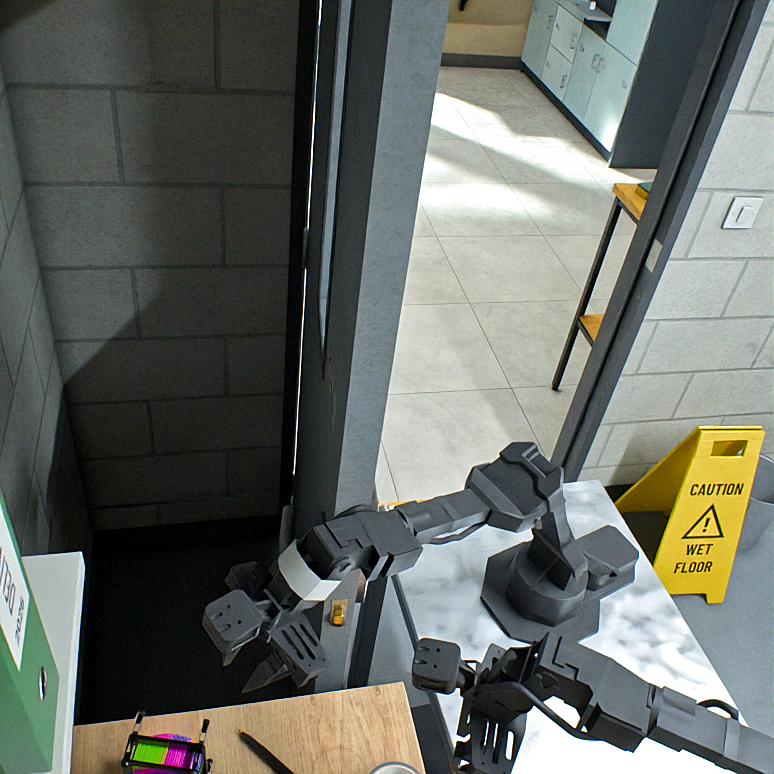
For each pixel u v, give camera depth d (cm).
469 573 136.9
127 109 149.2
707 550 233.6
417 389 306.4
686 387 238.6
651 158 494.0
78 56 140.9
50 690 53.2
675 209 192.7
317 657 83.7
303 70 150.9
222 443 213.2
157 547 235.8
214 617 76.8
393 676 190.7
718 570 238.0
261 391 203.6
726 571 238.7
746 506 228.7
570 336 298.5
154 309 180.2
